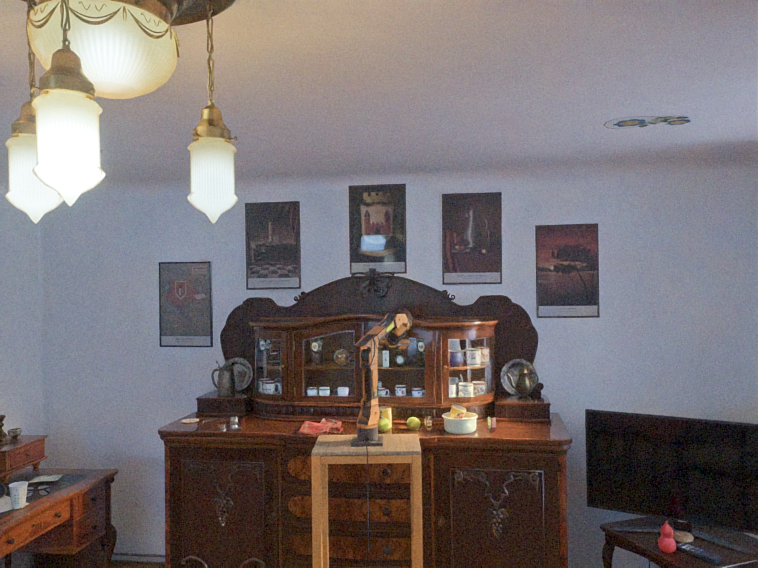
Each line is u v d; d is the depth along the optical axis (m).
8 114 2.392
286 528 3.261
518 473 3.101
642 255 3.617
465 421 3.160
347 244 3.873
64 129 1.016
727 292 3.552
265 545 3.302
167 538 3.386
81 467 4.146
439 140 2.887
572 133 2.797
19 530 2.980
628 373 3.633
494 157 3.303
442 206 3.767
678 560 2.883
